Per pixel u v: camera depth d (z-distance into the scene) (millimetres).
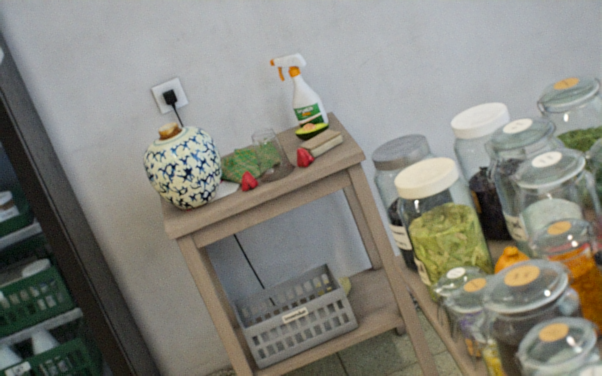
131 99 3332
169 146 2949
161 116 3363
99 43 3267
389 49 3417
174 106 3331
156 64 3314
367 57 3413
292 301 3346
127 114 3344
